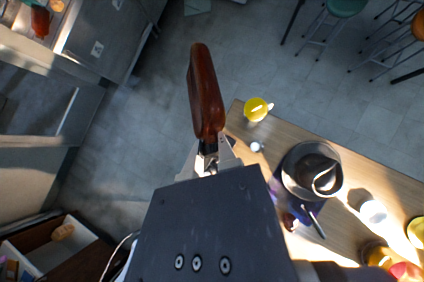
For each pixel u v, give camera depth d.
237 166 0.108
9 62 1.010
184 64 1.540
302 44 1.338
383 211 0.524
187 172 0.129
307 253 0.575
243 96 1.412
